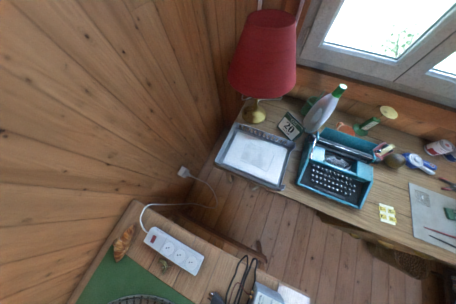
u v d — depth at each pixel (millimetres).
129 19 356
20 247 299
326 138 594
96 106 365
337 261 1023
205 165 1436
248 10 539
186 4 507
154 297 460
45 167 303
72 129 331
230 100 1130
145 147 598
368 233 673
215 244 1119
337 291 940
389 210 531
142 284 481
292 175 619
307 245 1085
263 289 436
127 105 450
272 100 826
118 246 495
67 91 296
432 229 485
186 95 738
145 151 606
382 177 594
